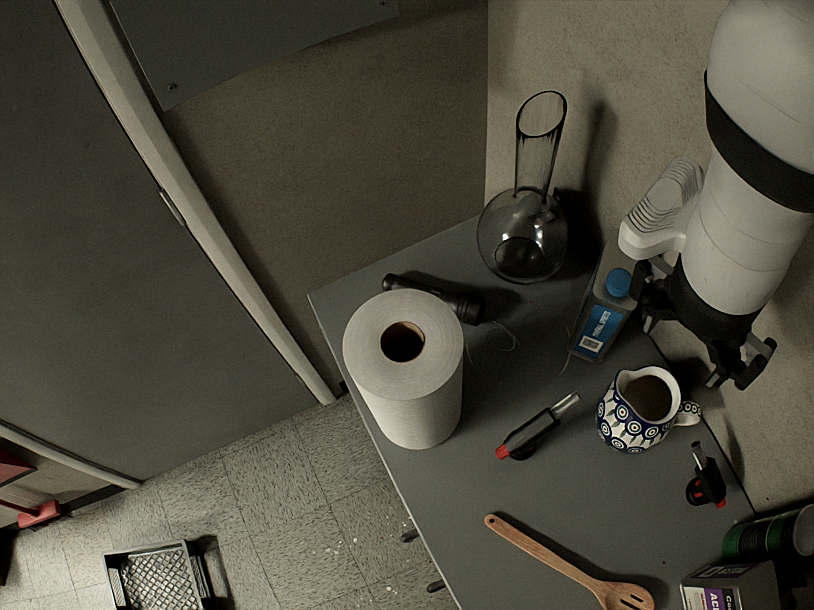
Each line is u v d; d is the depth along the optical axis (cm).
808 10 8.4
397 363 48.6
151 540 143.4
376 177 92.9
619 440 56.5
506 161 94.2
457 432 67.0
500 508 60.8
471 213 116.7
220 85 62.3
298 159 80.7
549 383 68.9
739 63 11.6
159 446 139.1
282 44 52.8
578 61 57.6
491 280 78.6
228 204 81.0
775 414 45.7
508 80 77.6
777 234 17.4
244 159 75.2
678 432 62.0
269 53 53.0
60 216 63.7
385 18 55.9
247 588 134.0
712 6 32.1
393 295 52.5
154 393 115.1
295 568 137.1
